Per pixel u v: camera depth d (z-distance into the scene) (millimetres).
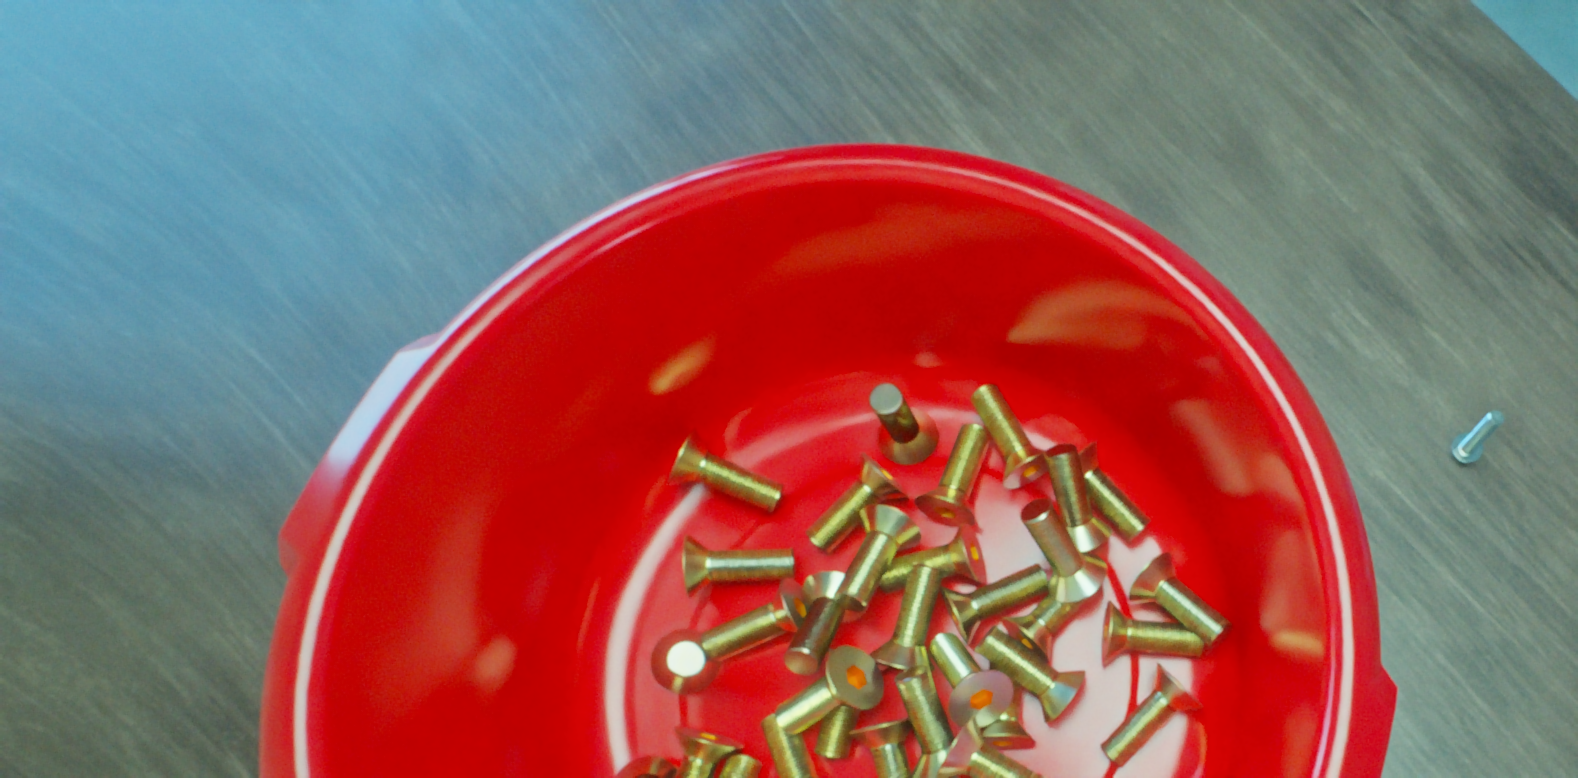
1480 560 494
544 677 433
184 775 449
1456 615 487
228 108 523
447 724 373
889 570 461
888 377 493
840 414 496
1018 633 460
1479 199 541
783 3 554
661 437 459
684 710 460
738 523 482
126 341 493
